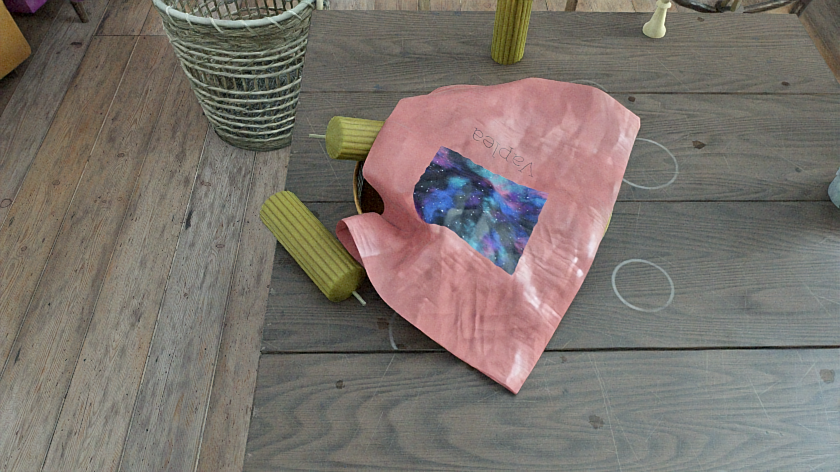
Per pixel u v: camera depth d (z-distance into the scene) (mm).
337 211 746
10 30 1839
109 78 1984
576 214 677
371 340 647
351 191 765
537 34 956
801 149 821
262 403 605
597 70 908
